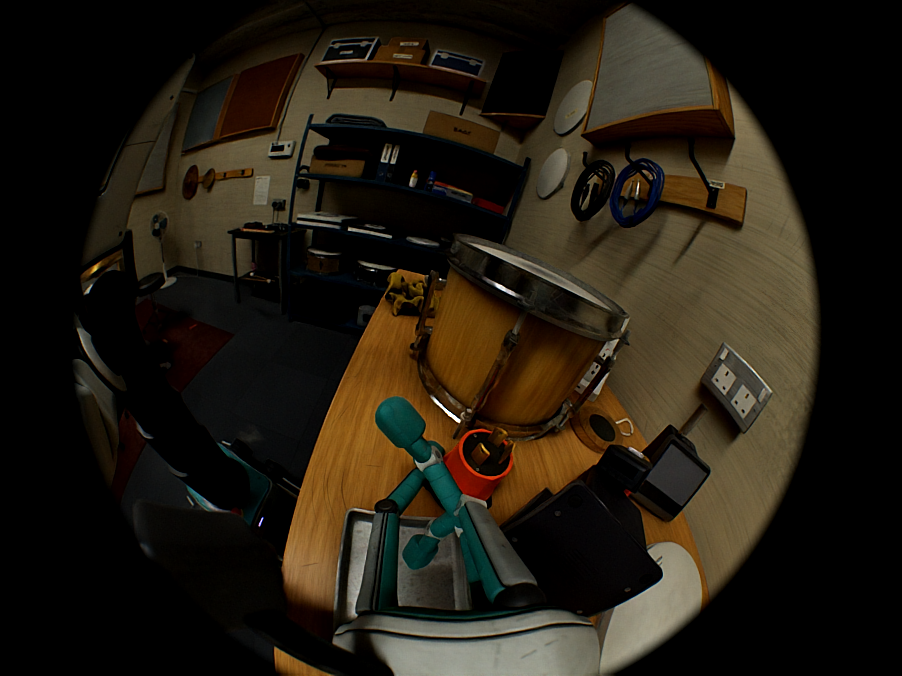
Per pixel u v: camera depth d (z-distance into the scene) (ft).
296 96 3.136
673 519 0.468
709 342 0.731
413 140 3.785
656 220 1.189
